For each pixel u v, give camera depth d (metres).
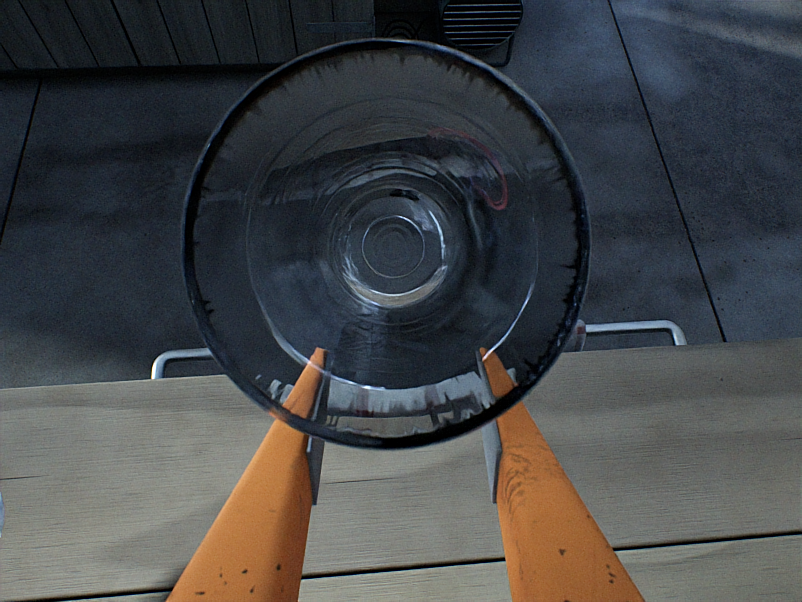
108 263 1.367
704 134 1.618
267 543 0.123
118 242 1.393
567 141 1.586
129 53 1.492
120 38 1.453
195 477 0.454
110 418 0.471
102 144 1.517
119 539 0.432
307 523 0.148
